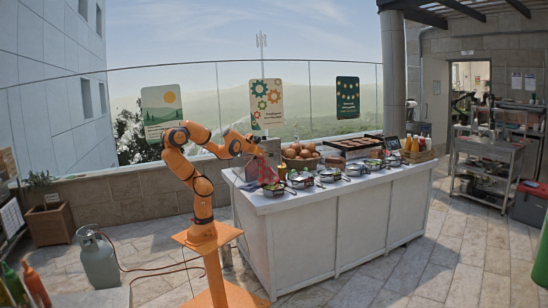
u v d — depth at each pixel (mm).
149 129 3231
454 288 1734
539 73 3262
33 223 2336
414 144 2301
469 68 7136
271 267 1800
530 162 3235
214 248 1495
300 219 1843
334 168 2101
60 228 2491
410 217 2393
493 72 4118
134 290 1959
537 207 2200
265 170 1912
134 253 2517
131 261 2373
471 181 3150
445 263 2062
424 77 4714
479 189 3037
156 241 2772
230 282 2125
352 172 2072
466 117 3938
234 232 1675
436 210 3078
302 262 1929
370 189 2075
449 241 2382
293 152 2273
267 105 3832
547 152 2937
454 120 6543
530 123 3583
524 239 2091
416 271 2038
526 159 3299
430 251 2281
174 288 2030
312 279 1989
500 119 4151
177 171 1450
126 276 2134
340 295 1895
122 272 2186
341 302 1819
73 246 2540
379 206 2161
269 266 1792
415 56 5820
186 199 3452
